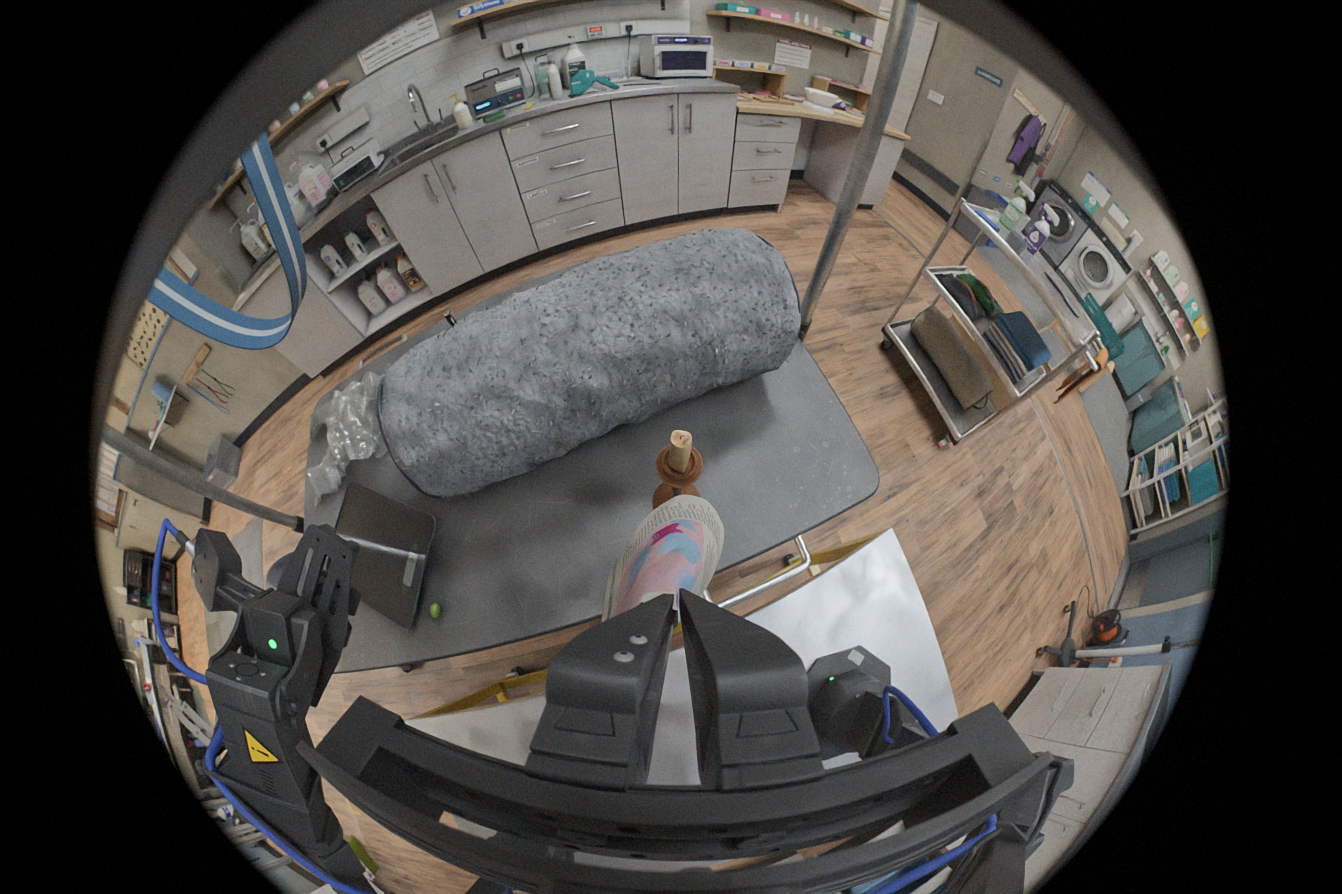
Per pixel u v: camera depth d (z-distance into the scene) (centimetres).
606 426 36.6
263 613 8.4
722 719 5.5
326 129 57.4
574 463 44.6
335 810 57.0
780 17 69.6
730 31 87.9
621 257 33.2
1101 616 67.3
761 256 32.1
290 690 6.9
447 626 37.0
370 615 36.9
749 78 122.1
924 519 112.9
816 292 44.1
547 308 29.7
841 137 147.1
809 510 41.4
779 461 43.8
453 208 114.7
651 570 14.9
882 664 44.5
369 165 82.5
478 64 75.3
